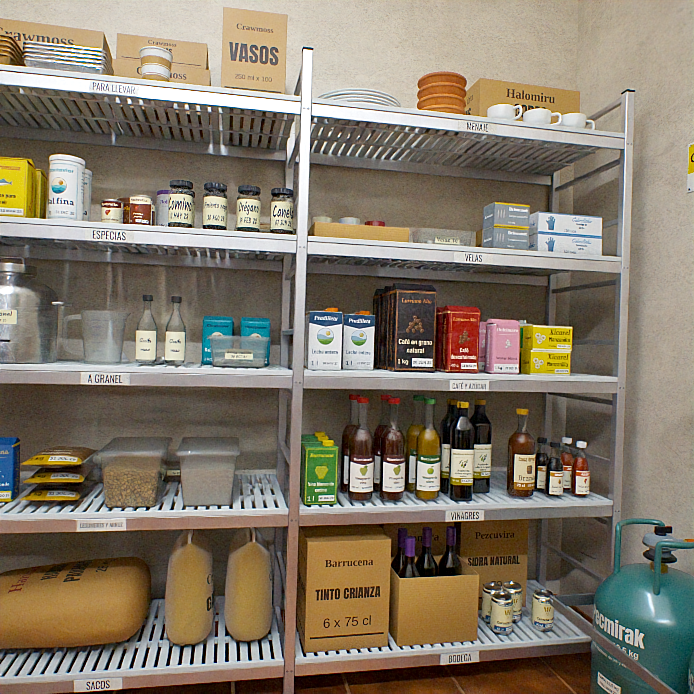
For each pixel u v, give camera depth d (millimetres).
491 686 1780
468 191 2194
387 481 1715
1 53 1521
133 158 1964
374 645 1715
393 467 1712
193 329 2009
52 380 1511
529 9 2231
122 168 1958
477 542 1980
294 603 1637
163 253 1971
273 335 2062
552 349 1803
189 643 1663
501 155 2036
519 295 2239
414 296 1723
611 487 1837
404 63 2140
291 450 1630
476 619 1772
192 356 2010
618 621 1422
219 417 2030
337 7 2089
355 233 1710
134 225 1542
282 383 1625
